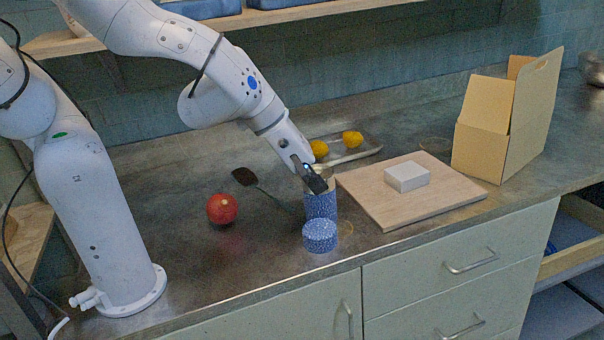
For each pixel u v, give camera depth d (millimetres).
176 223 876
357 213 846
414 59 1290
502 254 908
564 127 1112
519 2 1336
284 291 705
